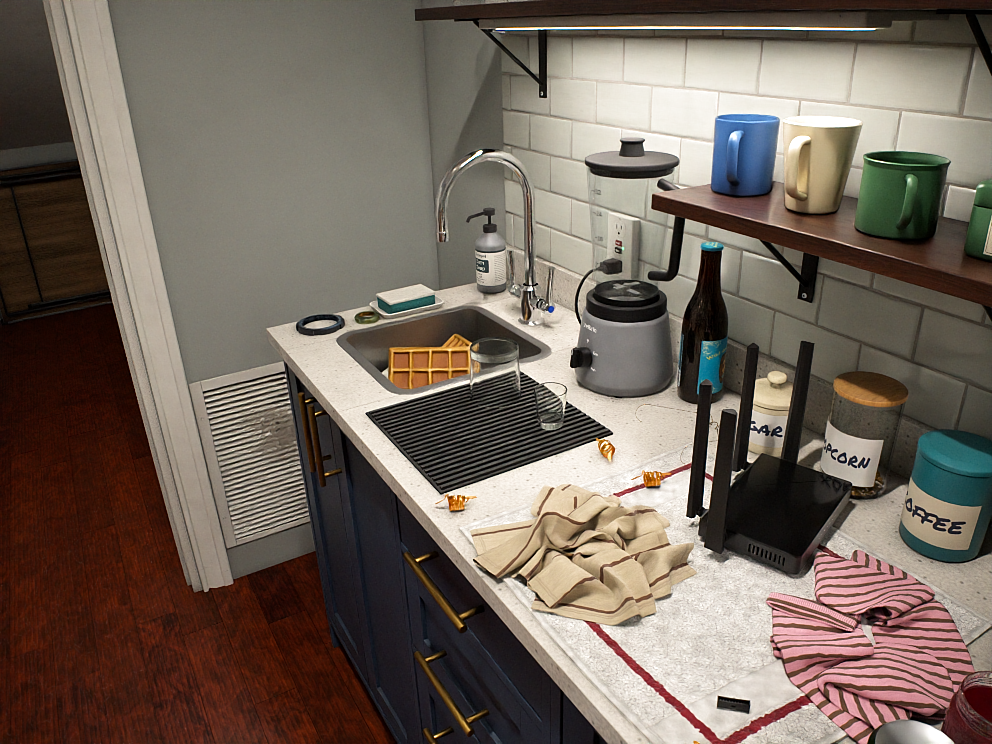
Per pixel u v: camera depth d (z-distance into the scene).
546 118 1.535
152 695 1.824
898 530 0.899
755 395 1.043
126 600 2.140
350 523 1.457
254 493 2.156
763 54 1.044
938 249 0.757
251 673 1.885
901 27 0.864
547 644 0.759
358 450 1.278
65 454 2.903
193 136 1.738
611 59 1.322
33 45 3.316
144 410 1.948
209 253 1.852
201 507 2.068
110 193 1.679
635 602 0.774
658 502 0.966
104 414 3.201
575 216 1.531
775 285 1.129
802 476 0.942
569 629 0.771
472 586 0.963
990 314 0.764
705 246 1.122
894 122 0.904
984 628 0.742
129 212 1.715
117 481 2.717
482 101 1.753
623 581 0.801
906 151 0.822
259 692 1.829
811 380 1.099
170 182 1.748
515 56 1.575
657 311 1.203
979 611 0.770
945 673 0.690
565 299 1.617
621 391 1.228
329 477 1.553
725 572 0.839
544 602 0.805
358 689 1.832
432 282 2.201
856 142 0.860
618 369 1.216
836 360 1.065
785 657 0.701
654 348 1.212
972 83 0.811
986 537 0.878
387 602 1.392
